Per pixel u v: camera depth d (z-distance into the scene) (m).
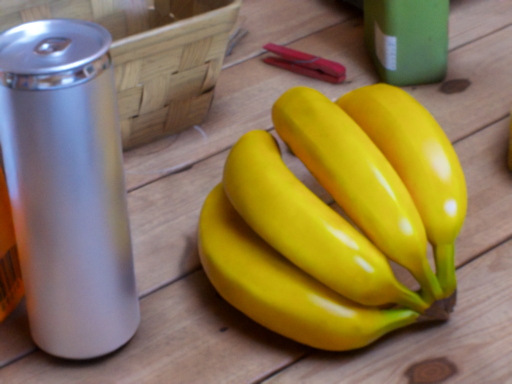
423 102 0.869
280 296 0.623
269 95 0.891
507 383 0.603
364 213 0.615
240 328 0.653
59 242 0.595
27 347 0.649
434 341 0.635
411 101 0.659
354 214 0.621
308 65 0.910
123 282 0.622
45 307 0.617
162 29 0.785
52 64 0.568
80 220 0.591
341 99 0.716
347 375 0.615
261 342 0.641
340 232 0.612
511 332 0.638
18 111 0.566
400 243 0.613
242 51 0.960
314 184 0.778
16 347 0.649
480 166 0.787
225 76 0.923
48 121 0.565
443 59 0.884
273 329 0.633
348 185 0.620
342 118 0.647
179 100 0.830
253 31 0.993
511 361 0.618
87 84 0.564
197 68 0.823
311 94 0.680
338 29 0.987
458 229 0.626
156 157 0.820
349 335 0.616
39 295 0.616
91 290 0.610
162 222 0.749
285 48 0.929
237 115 0.867
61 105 0.562
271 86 0.904
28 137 0.570
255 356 0.632
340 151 0.628
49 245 0.597
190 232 0.737
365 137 0.637
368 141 0.635
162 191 0.781
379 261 0.613
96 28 0.591
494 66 0.913
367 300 0.616
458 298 0.666
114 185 0.598
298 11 1.024
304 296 0.620
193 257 0.714
